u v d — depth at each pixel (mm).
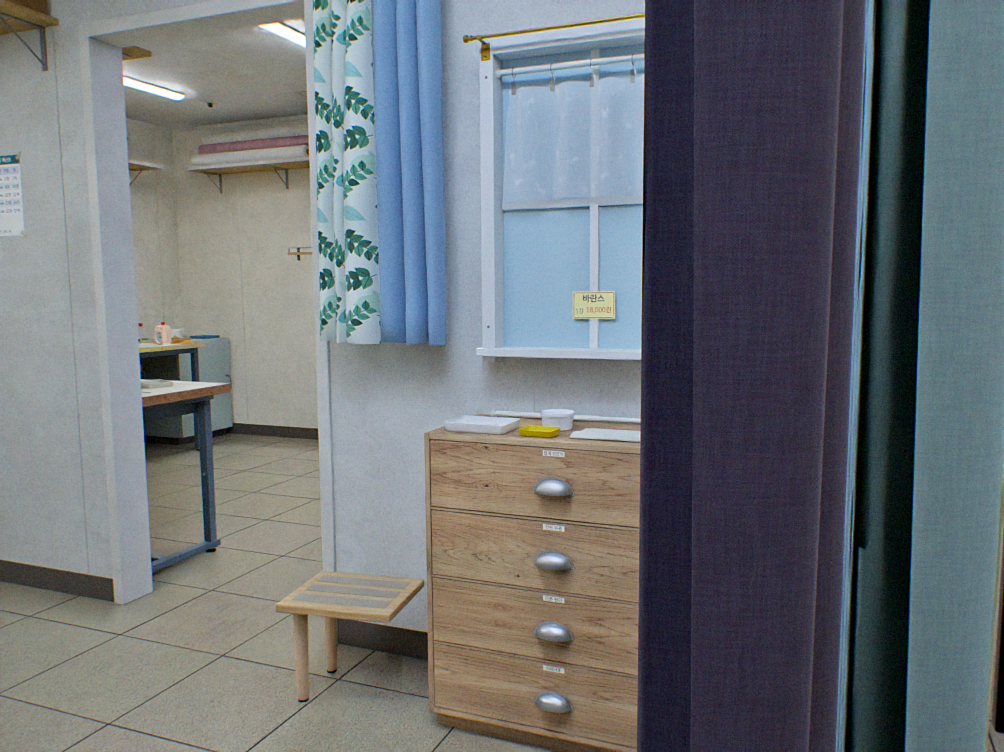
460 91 2302
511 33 2106
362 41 2271
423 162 2226
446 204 2356
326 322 2398
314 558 3520
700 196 328
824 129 325
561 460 1920
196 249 6623
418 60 2198
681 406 401
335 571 2636
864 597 736
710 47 321
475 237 2332
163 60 4636
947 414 611
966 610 630
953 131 591
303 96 5509
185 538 3820
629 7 2101
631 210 2149
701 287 332
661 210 395
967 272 599
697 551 345
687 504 405
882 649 733
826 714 426
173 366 6092
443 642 2098
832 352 400
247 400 6590
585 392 2257
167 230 6582
